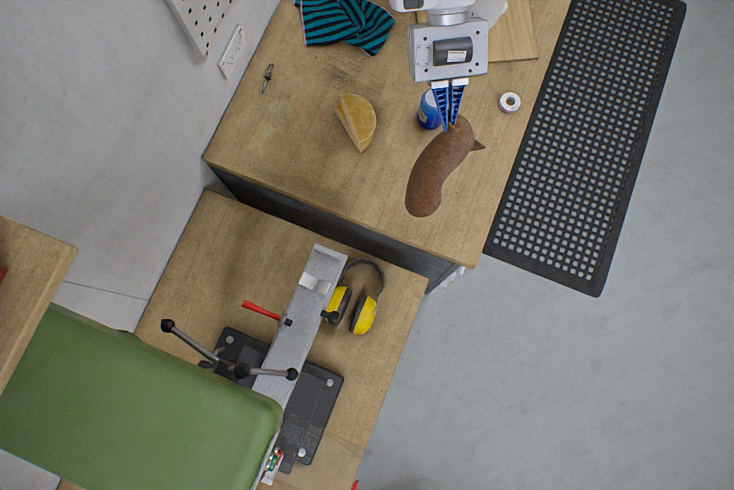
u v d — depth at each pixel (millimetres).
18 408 618
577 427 2030
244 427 613
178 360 671
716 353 2093
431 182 1030
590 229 2200
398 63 1390
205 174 1402
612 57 2382
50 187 846
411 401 2053
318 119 1354
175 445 608
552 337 2108
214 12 1085
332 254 1092
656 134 2306
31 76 726
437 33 798
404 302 1346
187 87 1142
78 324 650
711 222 2215
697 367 2080
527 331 2114
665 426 2030
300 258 1373
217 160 1329
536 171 2259
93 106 872
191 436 611
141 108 1006
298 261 1371
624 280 2160
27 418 615
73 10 754
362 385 1300
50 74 758
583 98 2336
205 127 1297
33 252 544
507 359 2089
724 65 2382
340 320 1280
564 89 2356
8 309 530
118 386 624
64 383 624
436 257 1327
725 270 2169
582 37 2414
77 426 613
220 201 1408
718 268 2170
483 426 2032
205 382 632
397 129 1347
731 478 1988
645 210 2228
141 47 936
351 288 1355
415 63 815
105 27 830
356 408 1287
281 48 1401
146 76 983
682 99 2344
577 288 2148
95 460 605
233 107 1362
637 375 2074
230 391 631
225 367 764
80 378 626
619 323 2120
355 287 1355
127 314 1272
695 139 2301
